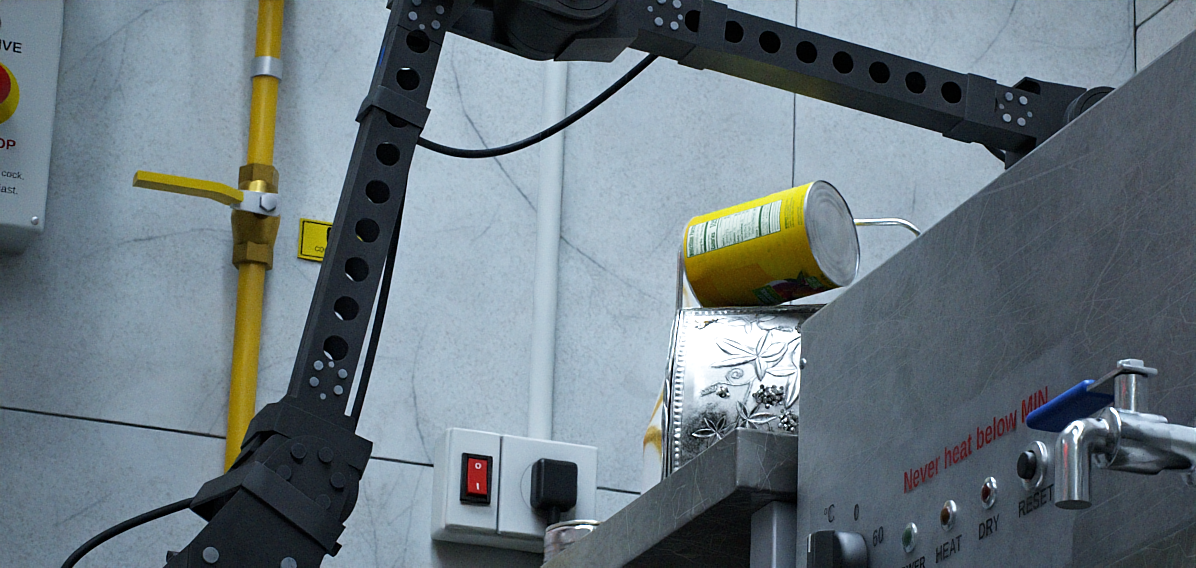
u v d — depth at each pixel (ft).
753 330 8.073
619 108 10.233
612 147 10.189
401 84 7.558
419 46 7.565
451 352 9.831
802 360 7.072
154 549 9.380
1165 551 5.319
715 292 8.179
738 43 7.771
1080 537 5.801
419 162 9.969
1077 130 6.032
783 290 8.128
